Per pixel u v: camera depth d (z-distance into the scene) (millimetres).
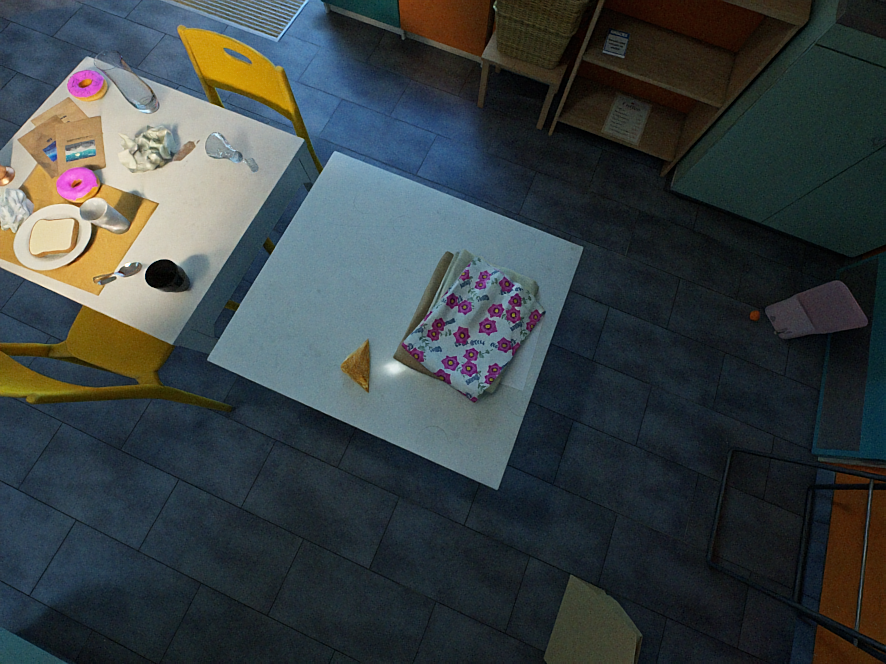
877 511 1342
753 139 1473
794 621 1445
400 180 1049
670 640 1415
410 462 1554
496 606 1426
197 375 1619
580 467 1572
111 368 1175
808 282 1842
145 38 2112
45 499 1468
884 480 1171
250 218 1001
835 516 1468
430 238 1004
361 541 1469
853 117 1268
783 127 1388
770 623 1441
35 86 1998
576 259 1002
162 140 1036
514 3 1535
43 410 1557
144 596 1393
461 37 2000
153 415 1568
